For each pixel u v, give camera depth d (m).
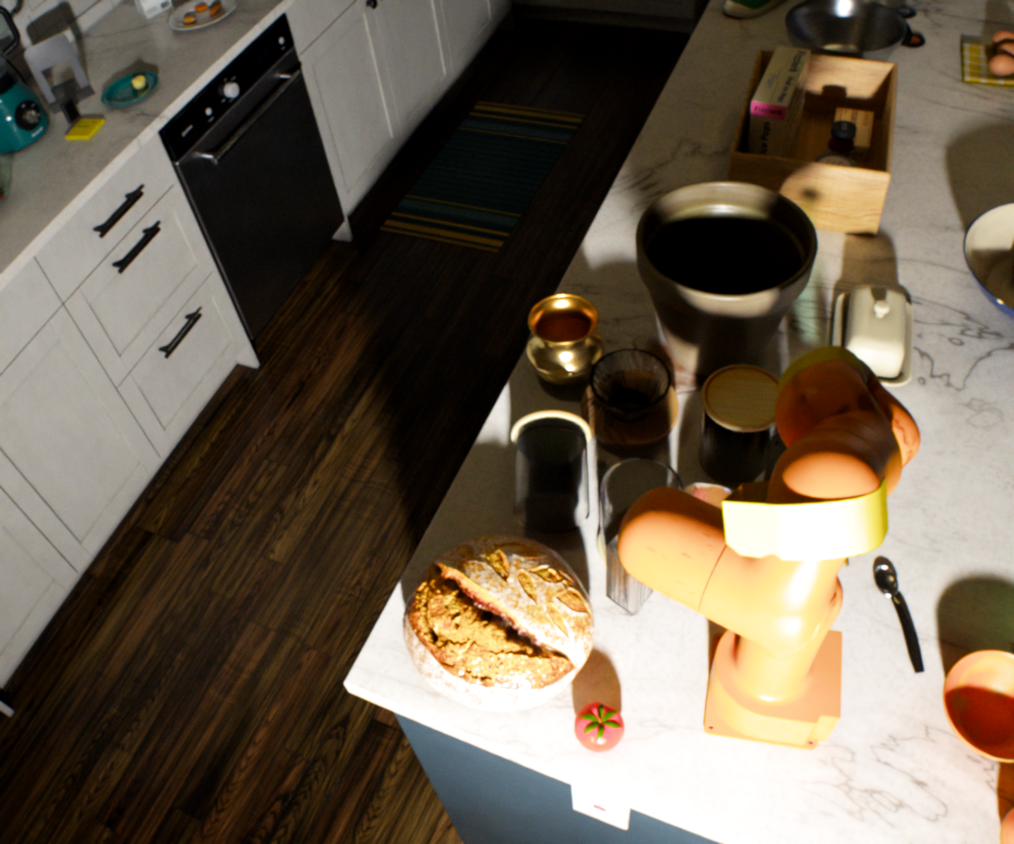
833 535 0.584
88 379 2.178
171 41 2.363
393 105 3.114
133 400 2.347
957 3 1.818
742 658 0.922
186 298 2.427
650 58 3.516
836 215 1.416
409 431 2.547
